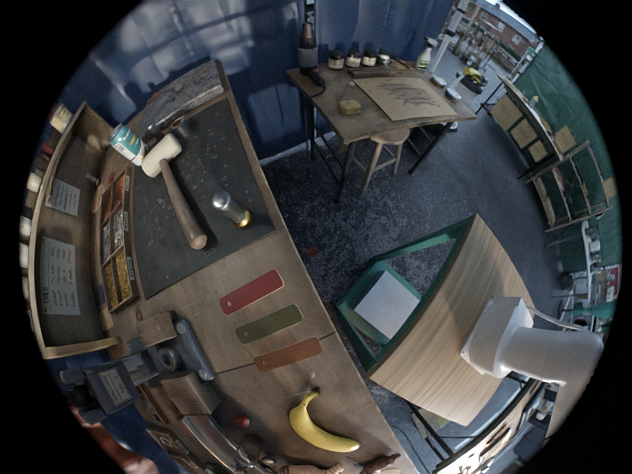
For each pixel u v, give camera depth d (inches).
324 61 24.36
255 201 10.72
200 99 12.10
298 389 8.92
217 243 10.22
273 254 10.35
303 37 14.61
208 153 11.39
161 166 9.80
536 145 33.67
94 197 10.68
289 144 46.52
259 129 36.83
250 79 22.95
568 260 38.09
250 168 11.14
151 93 14.08
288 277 10.14
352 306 35.17
